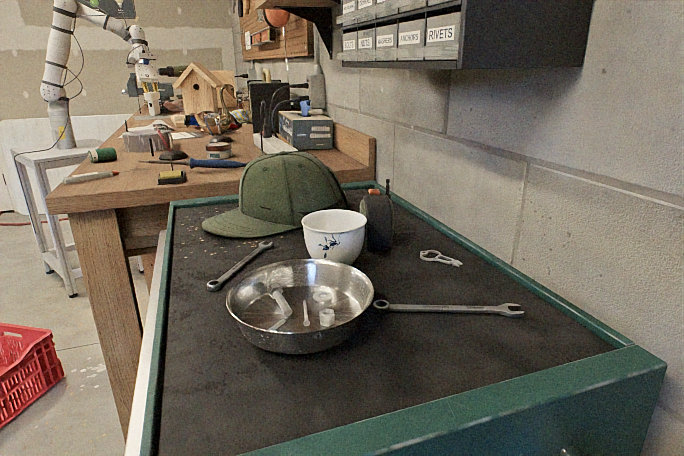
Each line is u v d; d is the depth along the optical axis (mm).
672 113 384
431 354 408
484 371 385
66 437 1409
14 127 3357
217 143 1176
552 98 510
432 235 686
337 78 1235
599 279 478
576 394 351
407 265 587
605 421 378
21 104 3371
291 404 351
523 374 381
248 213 723
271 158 731
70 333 1957
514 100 570
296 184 706
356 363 398
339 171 1016
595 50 448
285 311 445
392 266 585
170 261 615
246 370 391
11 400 1476
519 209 588
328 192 744
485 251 608
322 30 1223
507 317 465
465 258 605
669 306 408
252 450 310
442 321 460
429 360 400
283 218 706
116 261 940
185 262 606
